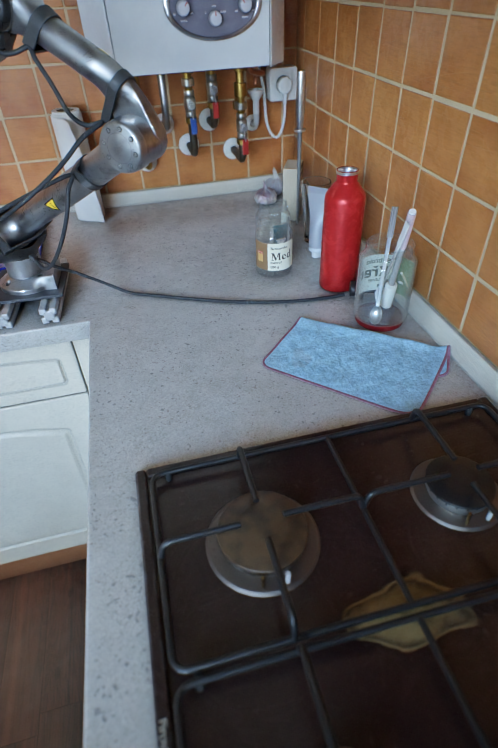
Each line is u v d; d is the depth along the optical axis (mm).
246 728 410
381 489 537
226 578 506
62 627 1324
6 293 924
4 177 1259
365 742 401
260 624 473
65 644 1291
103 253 1127
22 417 1029
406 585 480
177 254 1111
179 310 926
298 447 644
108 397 741
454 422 670
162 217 1282
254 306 928
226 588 501
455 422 669
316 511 567
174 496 591
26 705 1190
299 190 1160
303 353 803
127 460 644
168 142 1302
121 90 643
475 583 480
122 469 632
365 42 913
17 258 886
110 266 1076
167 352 824
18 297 911
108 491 606
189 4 930
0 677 1238
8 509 1186
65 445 1106
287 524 527
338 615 477
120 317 914
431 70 741
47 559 1430
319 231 1028
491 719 410
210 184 1388
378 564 515
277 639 446
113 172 698
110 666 454
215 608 486
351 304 921
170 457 645
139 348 836
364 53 923
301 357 797
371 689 429
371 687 430
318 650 453
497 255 673
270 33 992
